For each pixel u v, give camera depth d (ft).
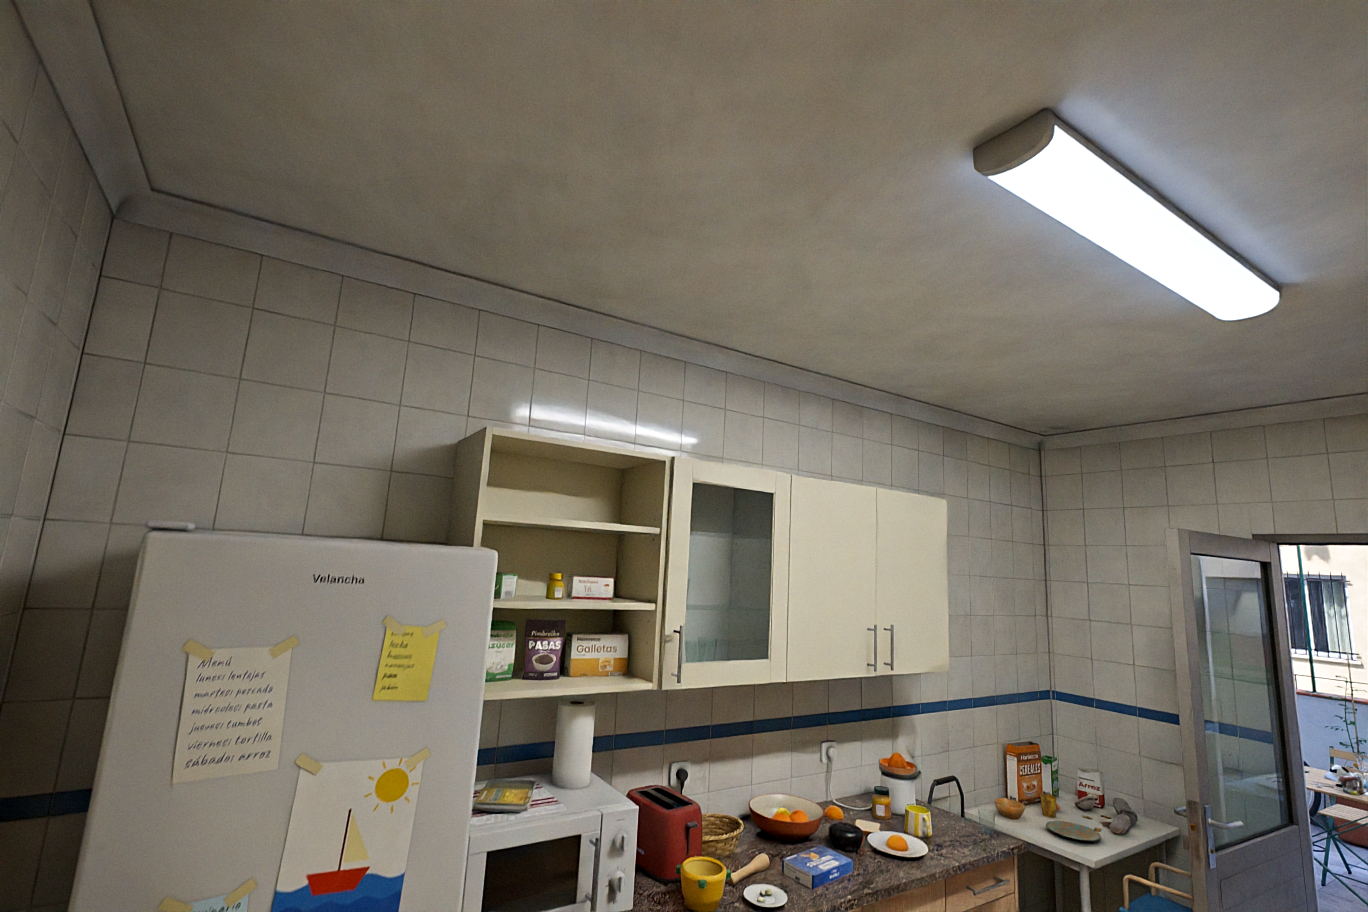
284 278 5.991
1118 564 11.264
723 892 5.856
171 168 5.033
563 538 7.073
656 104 4.027
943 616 8.812
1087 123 3.980
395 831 3.964
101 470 5.136
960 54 3.511
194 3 3.459
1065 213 4.565
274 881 3.619
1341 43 3.306
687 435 8.224
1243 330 6.969
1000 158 4.091
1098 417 10.899
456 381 6.731
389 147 4.613
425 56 3.740
